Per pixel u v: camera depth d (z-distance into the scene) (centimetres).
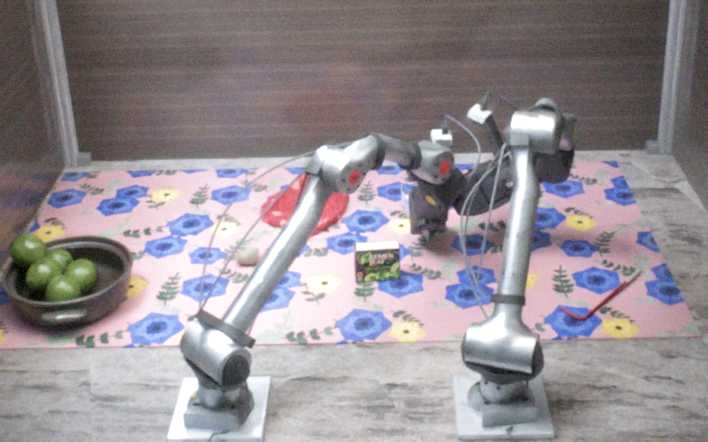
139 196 233.9
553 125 164.0
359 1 235.5
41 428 163.0
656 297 191.1
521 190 163.5
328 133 248.6
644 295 191.8
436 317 187.2
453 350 178.6
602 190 230.3
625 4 235.1
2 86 210.0
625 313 186.7
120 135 249.4
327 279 199.9
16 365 178.2
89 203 231.5
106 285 197.7
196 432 159.2
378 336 182.4
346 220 221.0
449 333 182.6
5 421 164.8
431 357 176.9
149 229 219.9
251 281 162.0
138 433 161.3
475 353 158.0
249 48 240.3
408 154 176.7
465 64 241.3
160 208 228.4
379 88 243.9
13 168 215.1
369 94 244.5
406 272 201.4
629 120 246.5
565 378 170.7
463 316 187.2
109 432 161.7
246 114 246.9
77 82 244.1
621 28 237.4
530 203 162.9
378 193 232.0
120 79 243.6
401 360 176.4
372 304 191.6
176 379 173.4
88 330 186.5
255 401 165.6
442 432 159.5
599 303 188.7
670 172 238.1
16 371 176.6
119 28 238.6
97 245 202.6
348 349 179.7
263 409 163.7
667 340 179.5
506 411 157.8
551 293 193.3
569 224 216.8
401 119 247.0
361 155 166.5
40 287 188.9
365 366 175.2
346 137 249.0
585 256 204.9
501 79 242.7
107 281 199.0
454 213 222.5
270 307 191.6
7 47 213.3
